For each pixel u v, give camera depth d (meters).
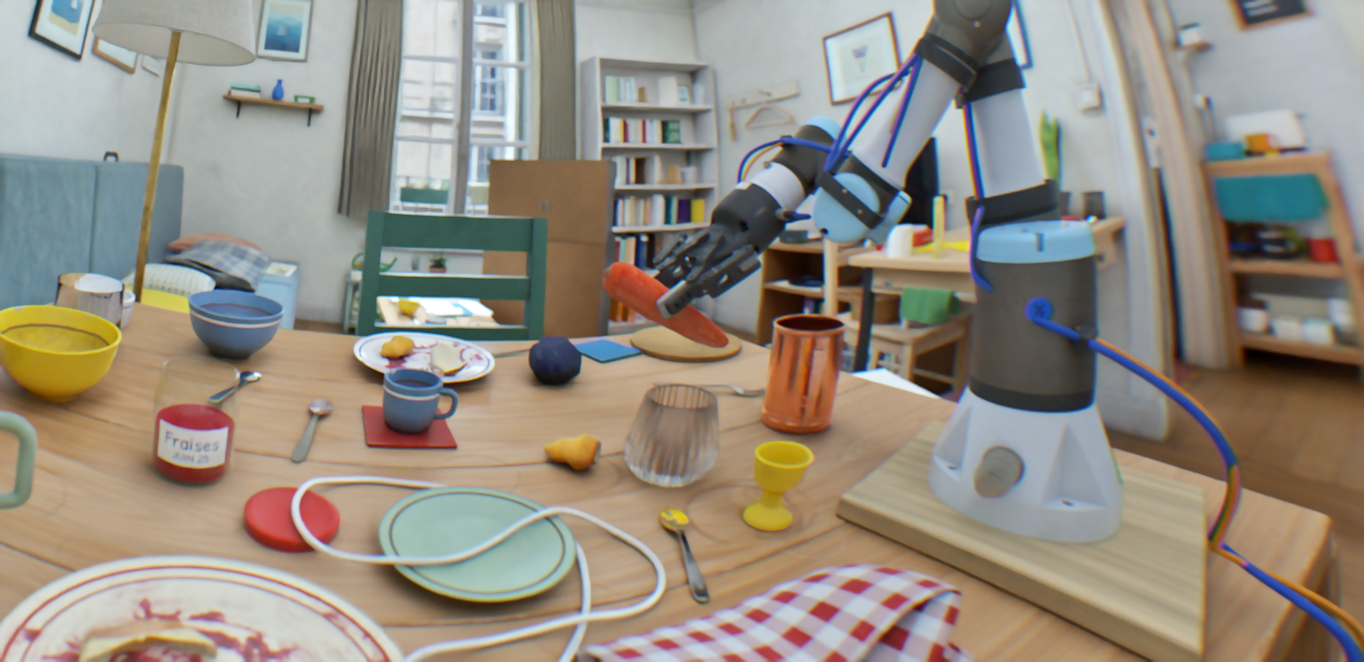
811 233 1.878
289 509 0.263
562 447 0.331
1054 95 0.667
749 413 0.334
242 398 0.464
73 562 0.177
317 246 3.012
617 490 0.267
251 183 3.164
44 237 1.359
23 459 0.199
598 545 0.204
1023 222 0.151
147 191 0.958
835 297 1.110
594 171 2.059
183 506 0.261
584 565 0.182
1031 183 0.157
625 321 2.521
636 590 0.150
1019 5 0.857
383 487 0.310
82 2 1.965
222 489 0.291
